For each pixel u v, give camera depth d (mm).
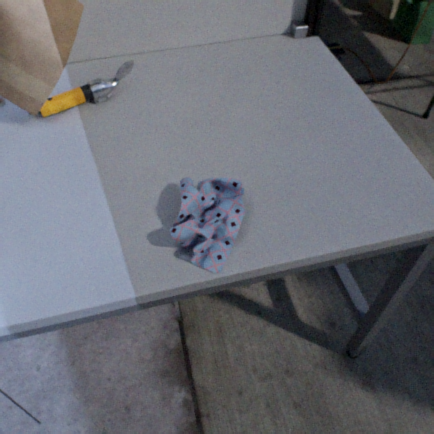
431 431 1294
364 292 1608
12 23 847
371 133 1038
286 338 1493
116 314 807
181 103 1112
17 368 1424
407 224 862
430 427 1302
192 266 797
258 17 1272
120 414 1336
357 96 1131
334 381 1402
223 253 808
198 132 1040
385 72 2533
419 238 869
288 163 972
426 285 1627
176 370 1423
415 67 2575
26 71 922
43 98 976
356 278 1646
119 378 1406
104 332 1506
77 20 949
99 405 1353
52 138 1023
